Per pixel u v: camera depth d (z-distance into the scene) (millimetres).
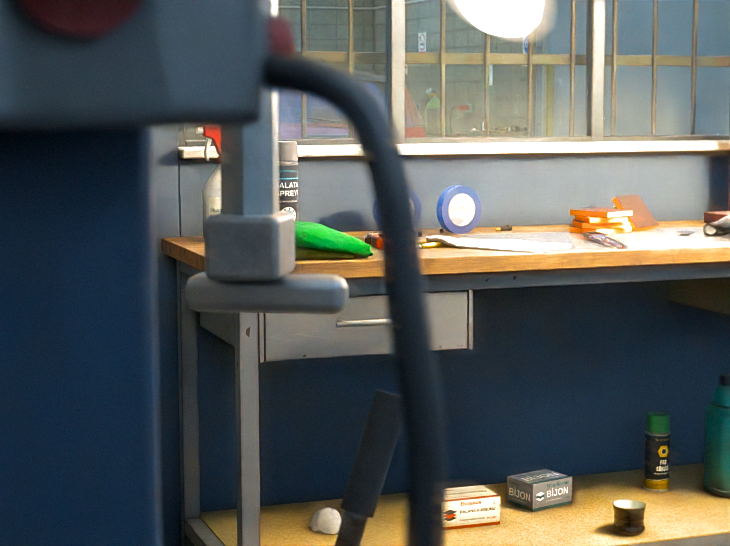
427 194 3777
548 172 3885
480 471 3916
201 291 1168
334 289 1153
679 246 3308
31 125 445
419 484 423
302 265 2985
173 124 460
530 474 3702
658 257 3261
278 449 3718
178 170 3555
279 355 3022
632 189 3975
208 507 3673
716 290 3706
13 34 438
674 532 3438
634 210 3711
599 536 3409
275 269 1127
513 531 3452
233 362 3653
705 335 4105
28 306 577
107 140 580
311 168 3665
